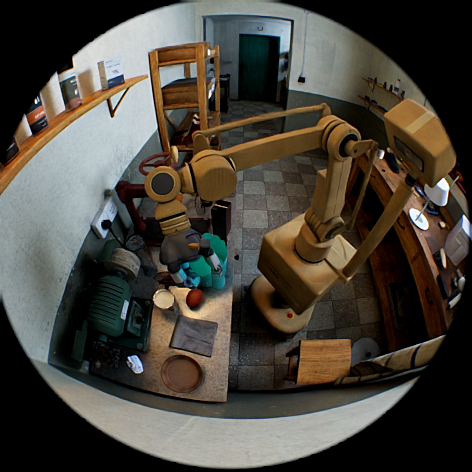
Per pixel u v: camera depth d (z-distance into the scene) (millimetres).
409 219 1029
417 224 981
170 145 1460
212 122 1740
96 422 144
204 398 549
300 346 977
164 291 733
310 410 366
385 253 1634
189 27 1369
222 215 806
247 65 4158
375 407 226
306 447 140
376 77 1638
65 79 300
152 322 726
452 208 958
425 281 852
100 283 569
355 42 1406
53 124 315
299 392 859
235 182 413
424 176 320
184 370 611
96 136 650
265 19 2632
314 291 765
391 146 405
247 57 3967
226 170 384
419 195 1211
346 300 1567
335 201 612
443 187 726
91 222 704
